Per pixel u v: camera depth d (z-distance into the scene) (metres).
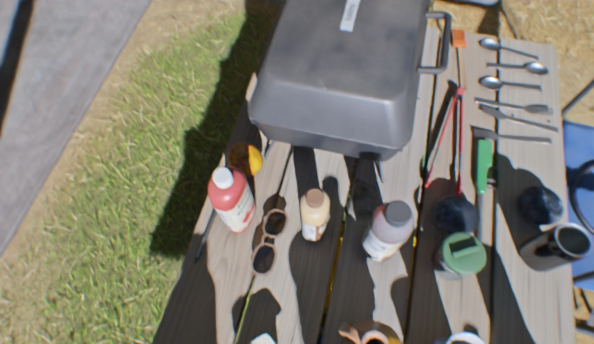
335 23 0.661
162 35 2.012
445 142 0.841
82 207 1.591
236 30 2.002
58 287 1.446
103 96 1.847
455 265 0.643
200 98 1.828
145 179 1.641
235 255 0.739
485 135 0.838
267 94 0.631
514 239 0.742
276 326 0.681
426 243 0.742
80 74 1.896
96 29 2.030
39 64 1.930
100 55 1.949
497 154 0.828
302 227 0.702
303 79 0.608
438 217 0.734
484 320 0.679
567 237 0.676
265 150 0.841
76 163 1.686
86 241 1.504
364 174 0.810
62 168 1.677
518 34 1.967
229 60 1.929
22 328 1.387
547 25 1.990
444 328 0.674
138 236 1.504
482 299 0.695
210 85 1.862
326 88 0.601
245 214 0.708
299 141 0.725
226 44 1.978
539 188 0.748
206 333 0.679
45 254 1.505
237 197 0.625
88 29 2.032
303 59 0.626
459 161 0.809
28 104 1.826
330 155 0.832
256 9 2.086
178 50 1.952
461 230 0.718
